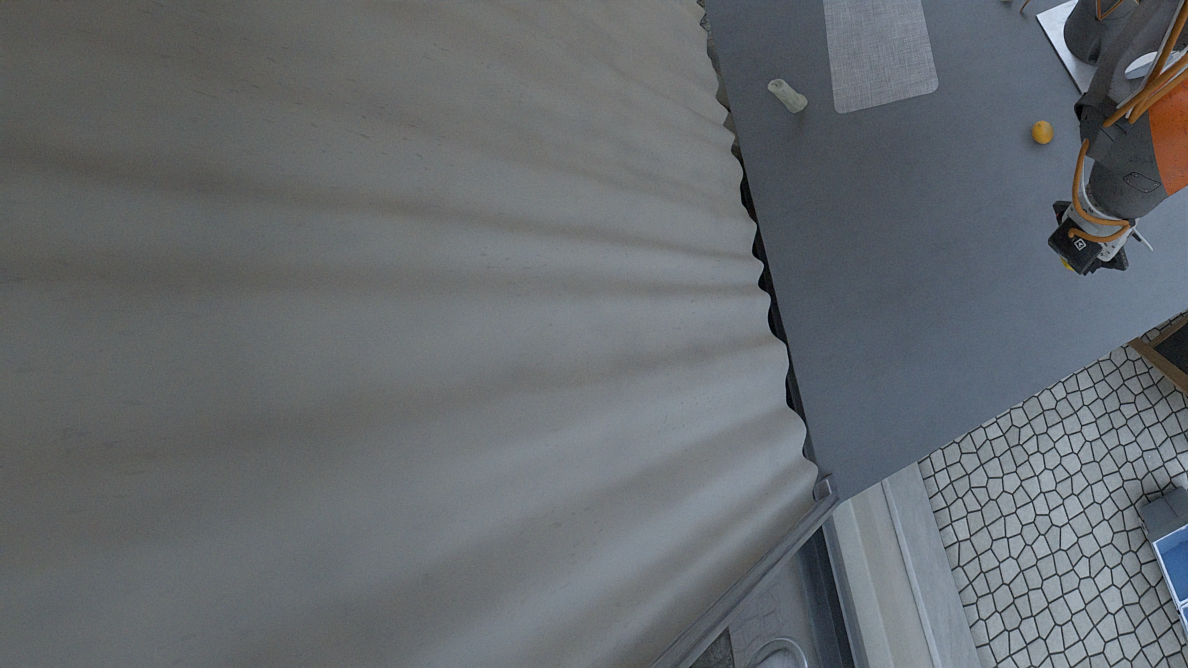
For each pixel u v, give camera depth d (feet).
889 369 3.142
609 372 1.910
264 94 1.273
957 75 4.037
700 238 2.922
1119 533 4.828
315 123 1.349
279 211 1.208
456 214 1.626
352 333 1.260
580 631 1.447
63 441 0.855
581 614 1.485
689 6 4.162
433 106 1.722
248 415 1.056
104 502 0.846
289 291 1.171
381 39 1.631
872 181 3.670
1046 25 4.173
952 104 3.927
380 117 1.521
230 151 1.191
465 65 1.877
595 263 2.094
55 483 0.818
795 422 2.957
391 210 1.441
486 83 1.947
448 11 1.944
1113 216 1.844
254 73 1.293
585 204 2.159
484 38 2.037
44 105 0.967
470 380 1.480
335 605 1.063
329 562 1.068
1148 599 4.619
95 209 0.967
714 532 2.056
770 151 3.786
